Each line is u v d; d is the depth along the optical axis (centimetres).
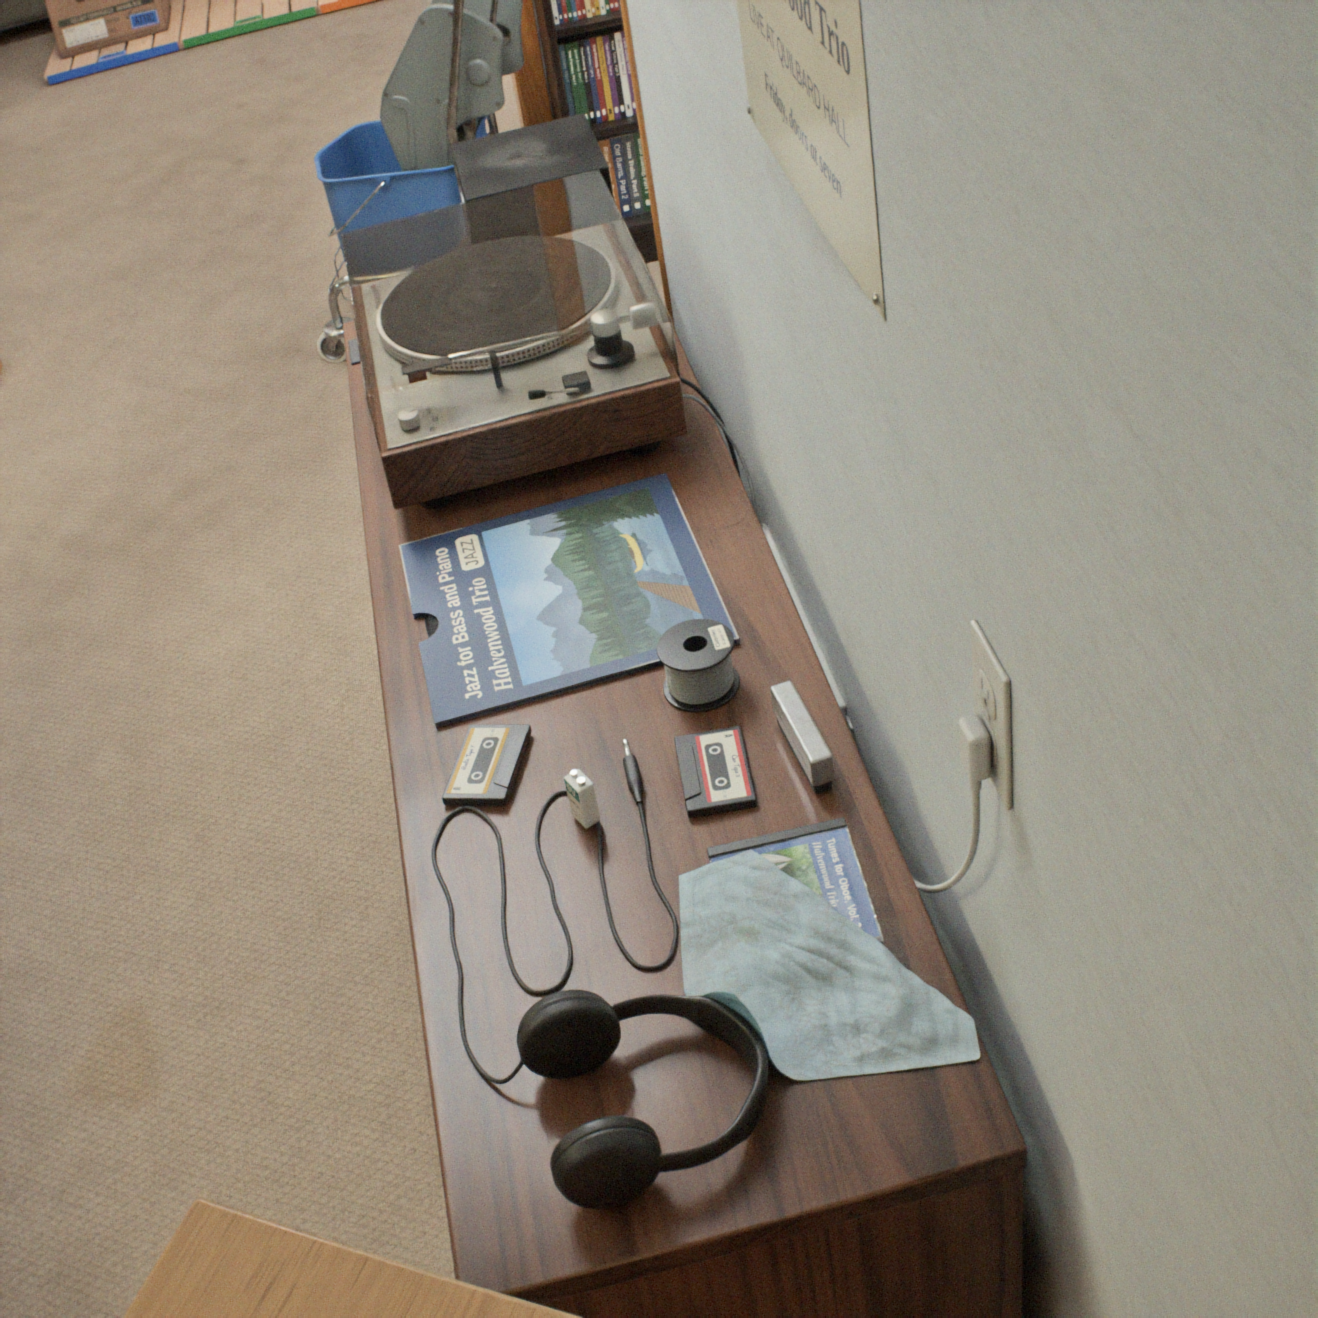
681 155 213.6
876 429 142.5
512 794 165.6
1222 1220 97.0
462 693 177.0
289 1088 236.1
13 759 300.1
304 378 389.4
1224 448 75.2
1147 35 72.7
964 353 112.3
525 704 175.4
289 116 519.8
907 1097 132.9
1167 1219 107.8
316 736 293.0
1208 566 80.0
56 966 259.9
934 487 128.0
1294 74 60.9
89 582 339.4
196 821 280.9
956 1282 137.8
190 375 399.5
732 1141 129.3
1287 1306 88.7
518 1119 136.6
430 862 160.1
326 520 343.3
